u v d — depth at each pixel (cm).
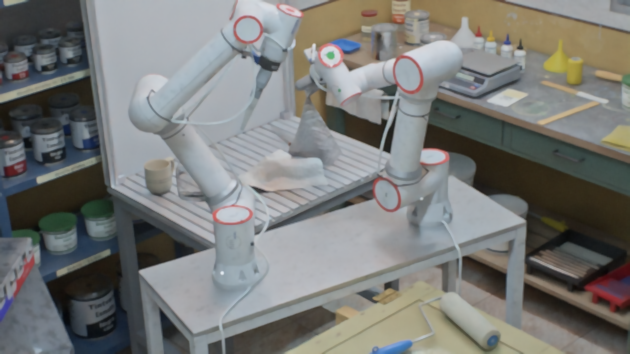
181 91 307.9
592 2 454.7
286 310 327.2
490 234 357.1
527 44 486.0
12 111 401.8
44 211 432.1
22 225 427.5
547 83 449.2
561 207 501.8
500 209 370.5
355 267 341.1
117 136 392.3
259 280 330.1
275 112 439.7
